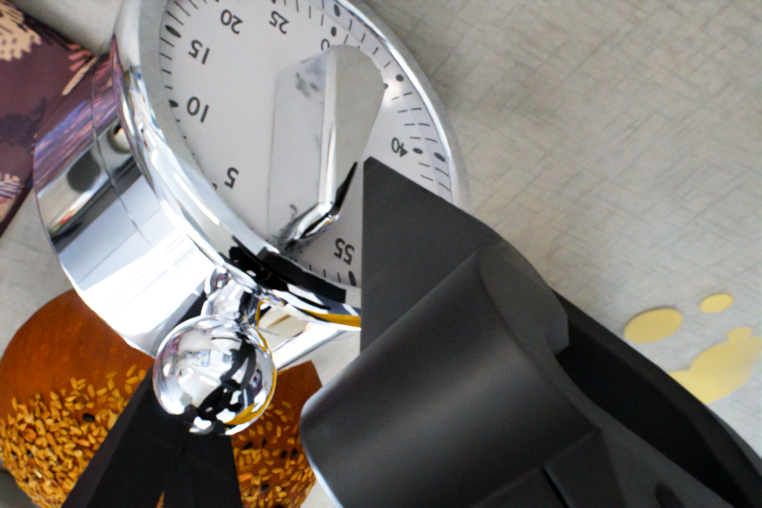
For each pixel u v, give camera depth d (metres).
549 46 0.172
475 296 0.062
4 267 0.255
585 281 0.227
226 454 0.147
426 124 0.169
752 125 0.181
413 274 0.090
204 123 0.131
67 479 0.219
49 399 0.216
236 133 0.135
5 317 0.277
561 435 0.060
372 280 0.098
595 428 0.059
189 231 0.120
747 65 0.170
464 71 0.179
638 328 0.238
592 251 0.217
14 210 0.232
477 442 0.061
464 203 0.161
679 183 0.196
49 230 0.140
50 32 0.180
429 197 0.101
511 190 0.204
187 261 0.126
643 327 0.237
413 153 0.165
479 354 0.061
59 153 0.137
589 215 0.207
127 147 0.124
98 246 0.133
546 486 0.060
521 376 0.059
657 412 0.094
